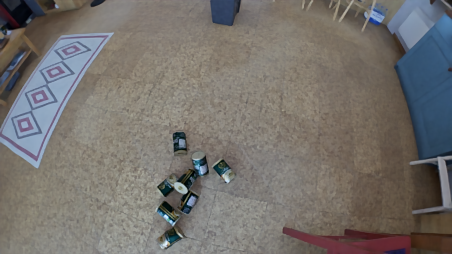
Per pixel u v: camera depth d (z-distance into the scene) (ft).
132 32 4.990
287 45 4.697
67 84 4.166
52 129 3.579
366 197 2.973
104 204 2.959
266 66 4.321
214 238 2.789
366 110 3.854
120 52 4.604
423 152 3.049
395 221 2.675
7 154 3.253
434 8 3.129
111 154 3.378
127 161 3.328
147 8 5.608
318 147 3.457
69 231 2.662
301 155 3.392
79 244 2.577
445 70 2.470
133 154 3.389
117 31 5.070
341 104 3.904
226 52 4.507
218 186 3.165
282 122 3.686
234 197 3.084
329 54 4.640
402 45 5.062
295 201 3.031
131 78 4.177
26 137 3.472
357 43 5.031
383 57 4.854
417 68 3.474
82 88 4.100
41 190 2.955
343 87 4.130
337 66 4.445
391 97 4.080
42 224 2.637
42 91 4.112
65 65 4.510
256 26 5.034
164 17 5.272
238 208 3.004
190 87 4.035
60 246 2.500
